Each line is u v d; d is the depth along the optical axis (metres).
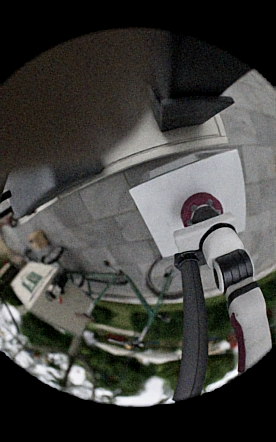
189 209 0.377
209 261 0.221
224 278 0.147
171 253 0.546
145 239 1.329
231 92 0.353
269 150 0.497
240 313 0.076
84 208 1.287
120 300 2.217
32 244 1.611
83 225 1.419
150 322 0.684
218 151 0.367
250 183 0.766
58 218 1.471
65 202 1.304
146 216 0.474
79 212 1.331
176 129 0.222
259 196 0.782
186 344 0.103
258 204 0.824
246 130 0.529
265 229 0.913
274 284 1.006
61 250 1.617
